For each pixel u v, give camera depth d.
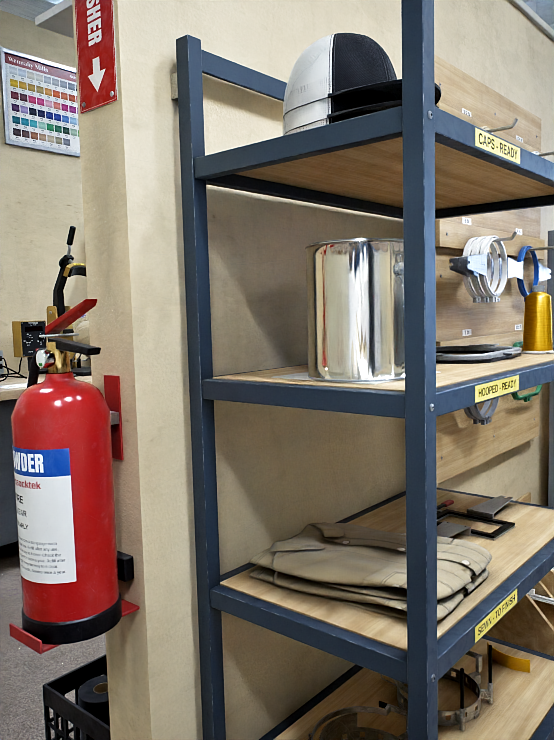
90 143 1.059
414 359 0.815
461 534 1.334
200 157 1.036
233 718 1.241
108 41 1.003
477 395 0.936
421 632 0.842
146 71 1.030
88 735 1.366
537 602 1.771
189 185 1.053
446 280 1.779
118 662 1.134
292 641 1.373
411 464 0.831
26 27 3.586
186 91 1.039
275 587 1.104
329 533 1.226
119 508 1.093
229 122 1.174
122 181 1.013
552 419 2.445
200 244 1.064
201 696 1.143
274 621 1.016
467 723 1.291
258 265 1.248
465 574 1.031
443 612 0.958
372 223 1.550
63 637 0.959
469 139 0.885
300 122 0.994
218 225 1.163
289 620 0.996
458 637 0.925
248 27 1.203
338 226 1.444
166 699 1.111
